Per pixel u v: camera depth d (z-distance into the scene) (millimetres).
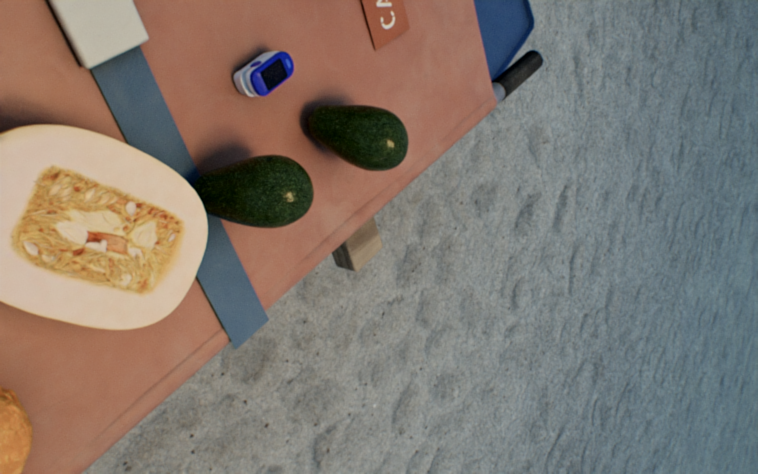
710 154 3708
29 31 528
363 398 1761
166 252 569
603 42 2494
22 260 480
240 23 674
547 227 2389
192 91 645
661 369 3649
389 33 833
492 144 2035
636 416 3456
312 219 783
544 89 2220
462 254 2006
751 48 3991
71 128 491
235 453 1459
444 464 2116
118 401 630
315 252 790
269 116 718
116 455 1243
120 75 586
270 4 696
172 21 618
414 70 883
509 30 1423
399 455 1924
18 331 557
